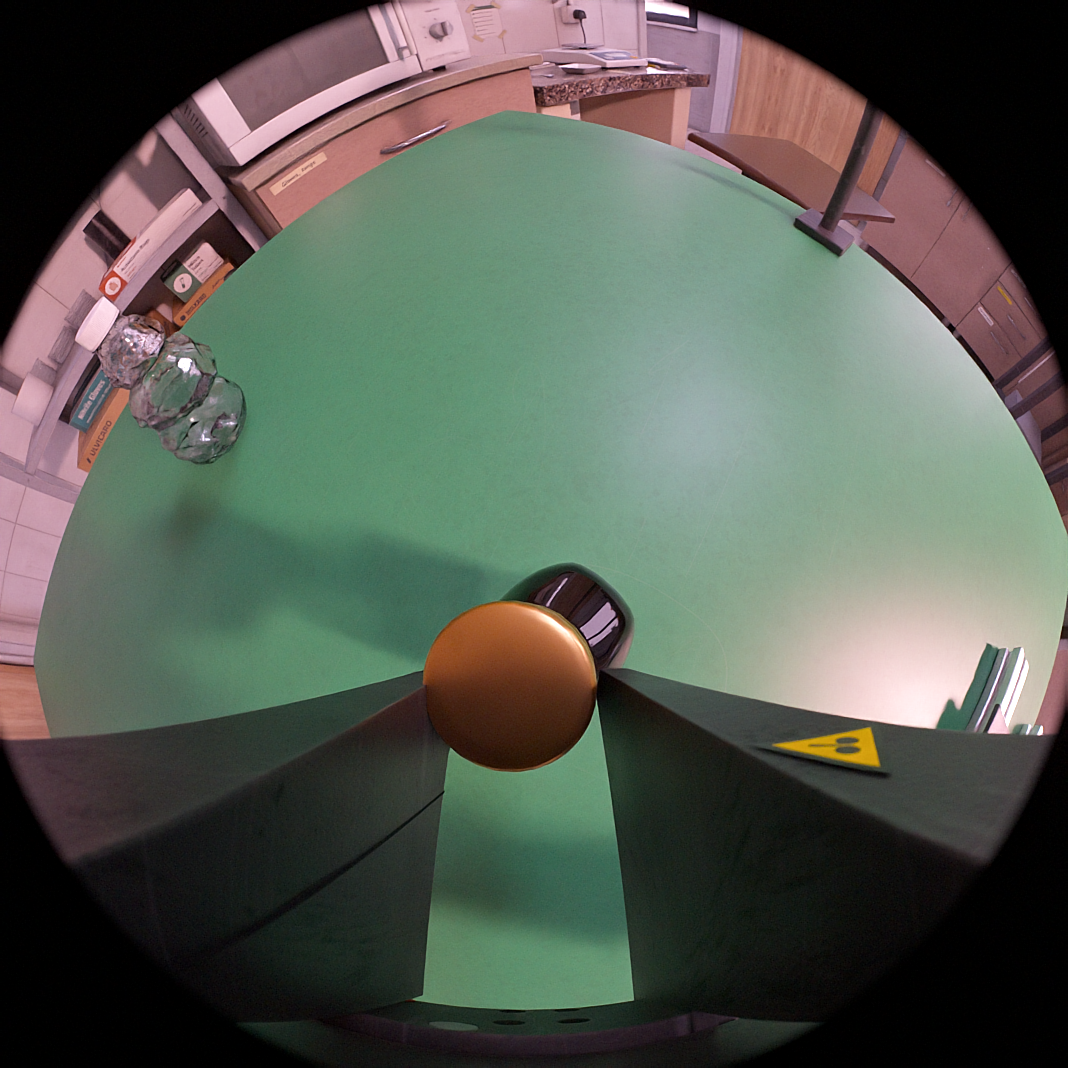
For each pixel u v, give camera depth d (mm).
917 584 173
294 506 238
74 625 270
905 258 901
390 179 331
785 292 227
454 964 159
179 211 324
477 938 164
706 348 223
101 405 502
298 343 273
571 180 283
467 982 154
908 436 191
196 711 219
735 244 242
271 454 251
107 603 260
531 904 168
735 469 205
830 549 188
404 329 257
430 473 228
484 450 226
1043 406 536
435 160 330
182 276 507
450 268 266
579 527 210
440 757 72
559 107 518
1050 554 135
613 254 250
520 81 382
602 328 235
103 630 255
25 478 316
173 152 270
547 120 336
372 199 321
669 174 274
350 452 239
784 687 177
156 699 227
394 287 270
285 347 275
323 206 340
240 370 281
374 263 284
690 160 281
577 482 215
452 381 240
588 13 371
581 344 234
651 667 191
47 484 387
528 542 212
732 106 1033
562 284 248
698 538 201
